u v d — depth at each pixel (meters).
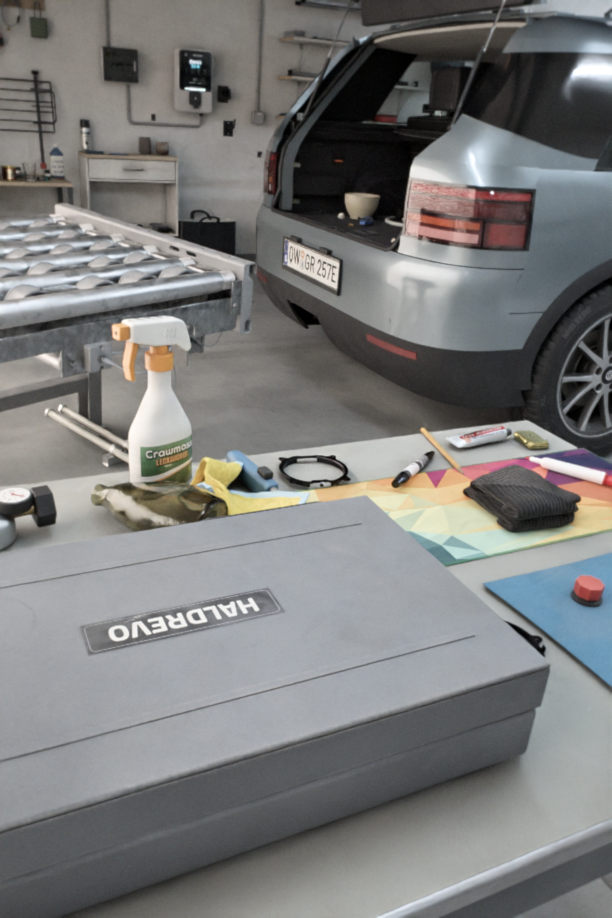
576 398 2.762
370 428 3.077
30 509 0.840
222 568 0.636
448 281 2.398
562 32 2.337
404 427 3.111
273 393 3.385
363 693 0.509
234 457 1.008
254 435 2.936
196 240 5.440
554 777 0.580
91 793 0.422
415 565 0.659
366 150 3.657
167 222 5.515
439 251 2.408
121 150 5.233
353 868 0.499
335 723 0.482
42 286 1.805
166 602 0.588
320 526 0.709
